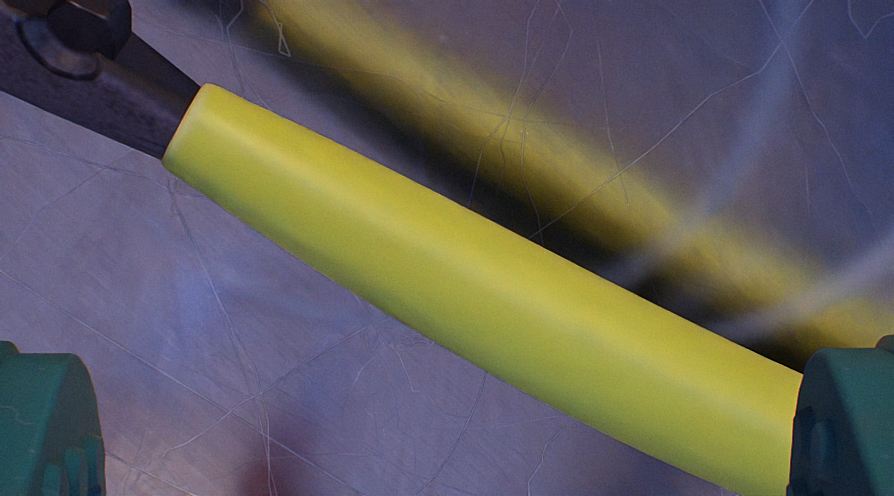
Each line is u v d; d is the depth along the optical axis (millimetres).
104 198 191
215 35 176
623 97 168
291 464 205
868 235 169
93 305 200
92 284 198
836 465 88
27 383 89
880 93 161
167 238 192
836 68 161
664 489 193
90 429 96
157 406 206
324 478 205
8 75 165
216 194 168
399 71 173
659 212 174
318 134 170
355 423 199
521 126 172
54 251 197
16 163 191
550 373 169
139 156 186
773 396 170
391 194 167
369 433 200
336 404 198
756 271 175
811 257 172
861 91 161
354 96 175
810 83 162
